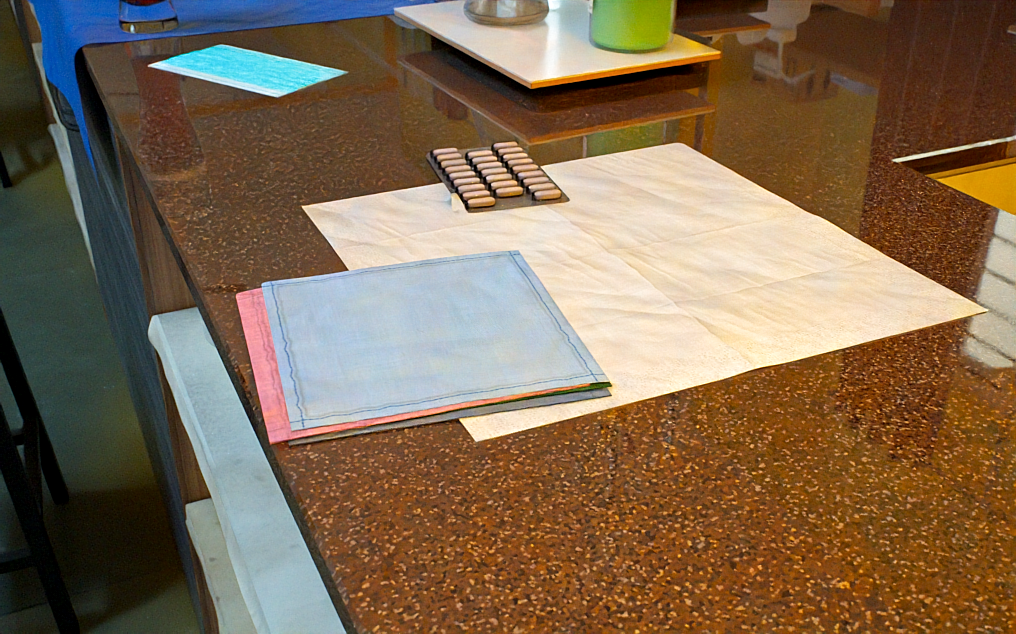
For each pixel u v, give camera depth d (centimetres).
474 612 42.0
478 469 49.9
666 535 45.9
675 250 69.8
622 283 65.6
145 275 120.3
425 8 116.0
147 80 103.0
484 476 49.4
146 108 95.7
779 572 43.9
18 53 439.5
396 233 72.3
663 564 44.3
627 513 47.1
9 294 257.7
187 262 68.9
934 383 56.3
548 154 85.7
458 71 105.6
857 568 44.2
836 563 44.4
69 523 184.9
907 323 61.7
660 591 43.0
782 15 124.7
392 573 43.9
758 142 87.9
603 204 76.7
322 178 81.3
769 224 73.6
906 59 108.7
